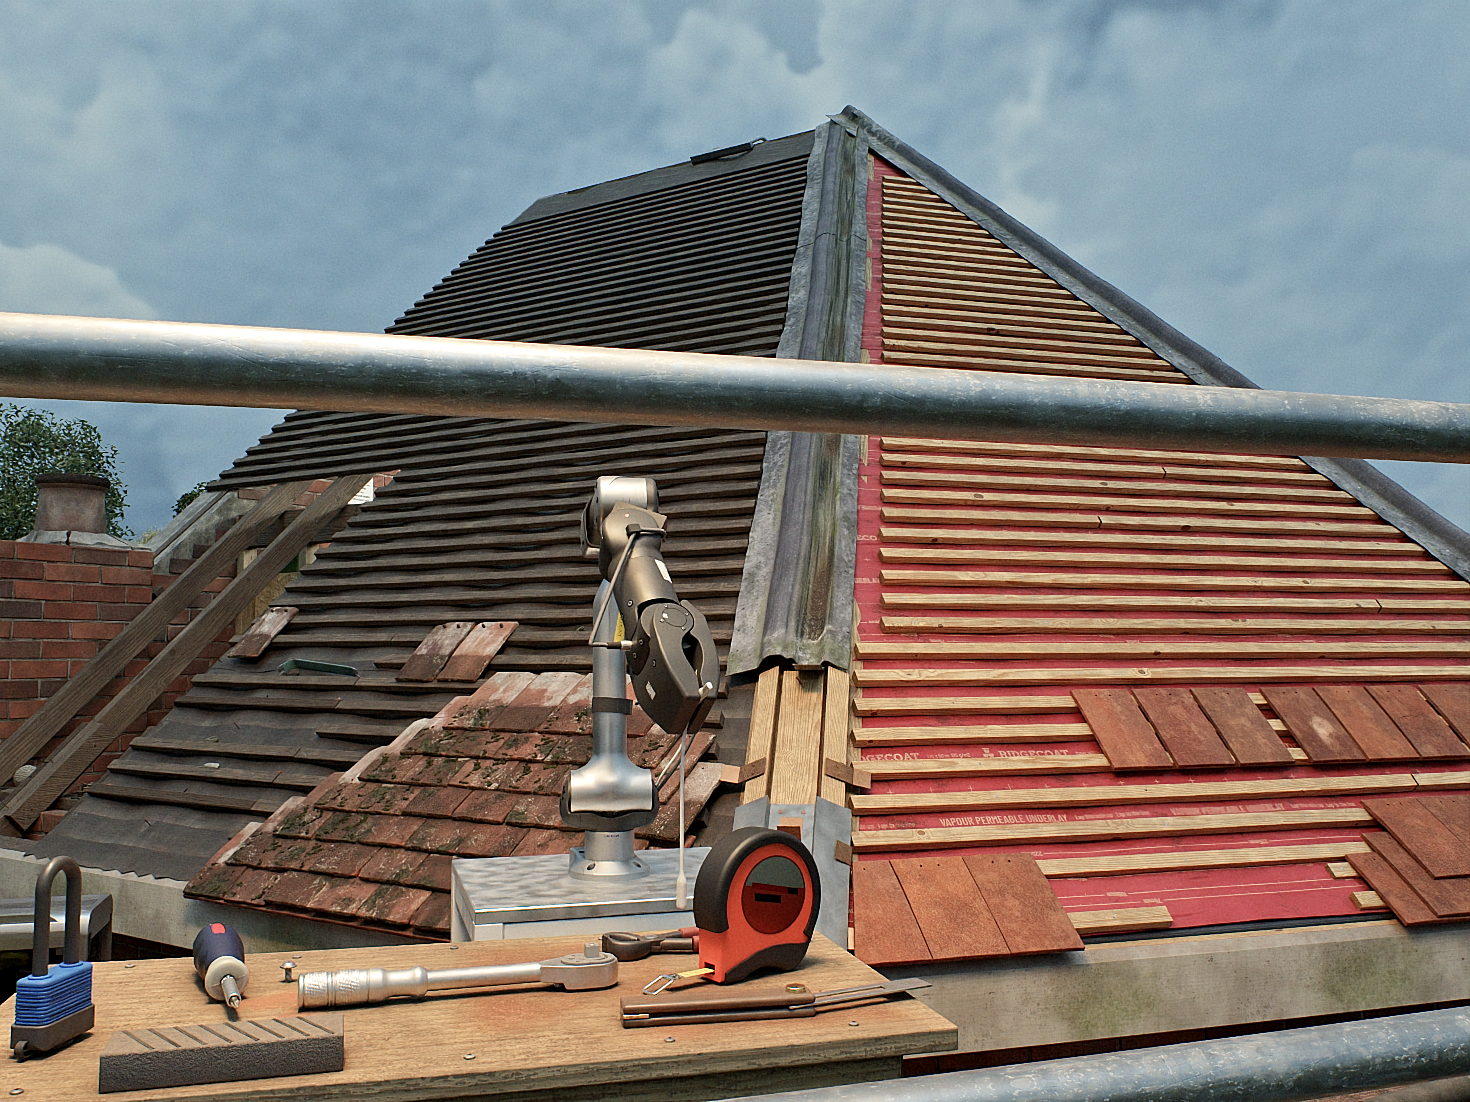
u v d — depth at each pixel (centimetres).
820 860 244.0
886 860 249.1
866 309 474.0
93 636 465.7
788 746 274.3
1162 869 263.4
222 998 94.2
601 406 74.0
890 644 306.9
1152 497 397.4
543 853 264.5
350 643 389.5
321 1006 92.6
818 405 77.3
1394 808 289.2
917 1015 91.6
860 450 386.6
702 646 121.9
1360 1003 255.8
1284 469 431.2
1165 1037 268.0
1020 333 479.9
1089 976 239.1
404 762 314.1
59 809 399.4
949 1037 88.5
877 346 449.2
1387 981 258.1
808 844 250.0
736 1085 85.6
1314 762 299.7
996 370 451.8
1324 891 266.6
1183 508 390.9
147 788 369.3
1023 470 393.6
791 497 354.2
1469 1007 89.9
